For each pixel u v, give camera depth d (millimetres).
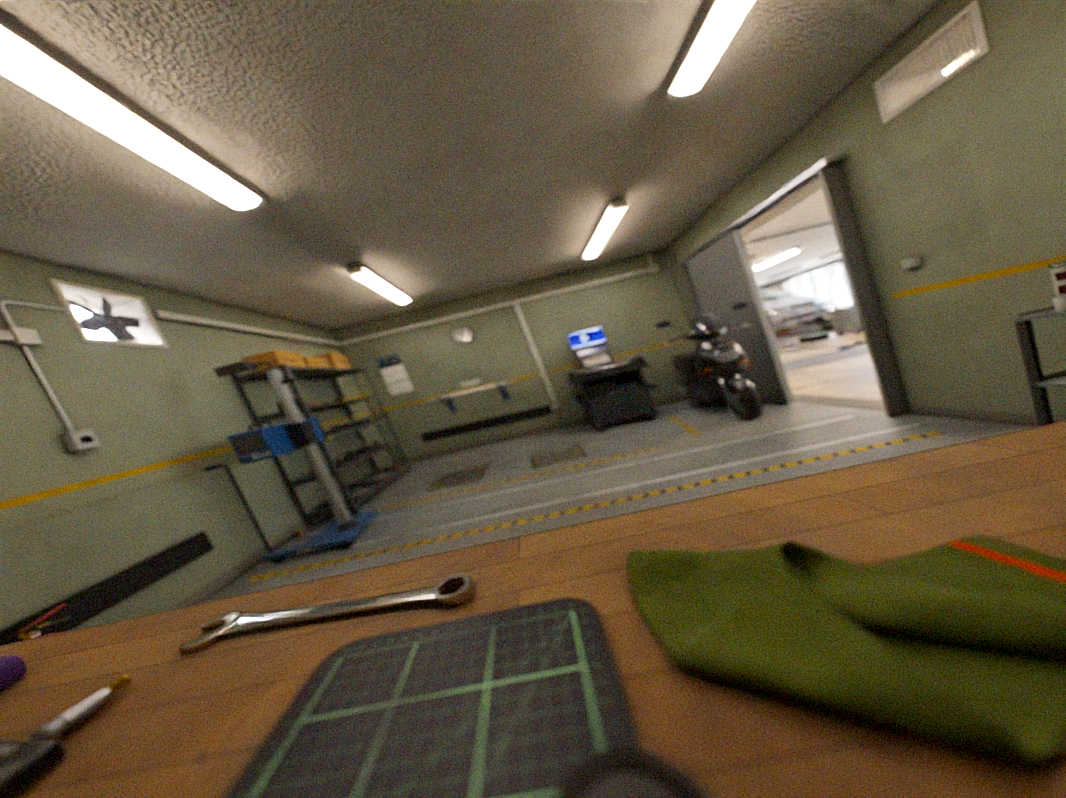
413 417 4860
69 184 1438
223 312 2977
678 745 132
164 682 239
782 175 2578
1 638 1287
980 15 1451
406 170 1836
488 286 4419
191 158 1365
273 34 1066
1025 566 173
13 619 1342
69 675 275
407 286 3697
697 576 214
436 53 1243
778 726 131
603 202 2764
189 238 1989
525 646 195
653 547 265
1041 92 1386
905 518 232
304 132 1449
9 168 1305
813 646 149
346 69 1226
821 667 139
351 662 214
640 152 2176
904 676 126
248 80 1186
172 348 2403
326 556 2224
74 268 2013
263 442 2162
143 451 1989
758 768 120
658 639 182
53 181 1406
